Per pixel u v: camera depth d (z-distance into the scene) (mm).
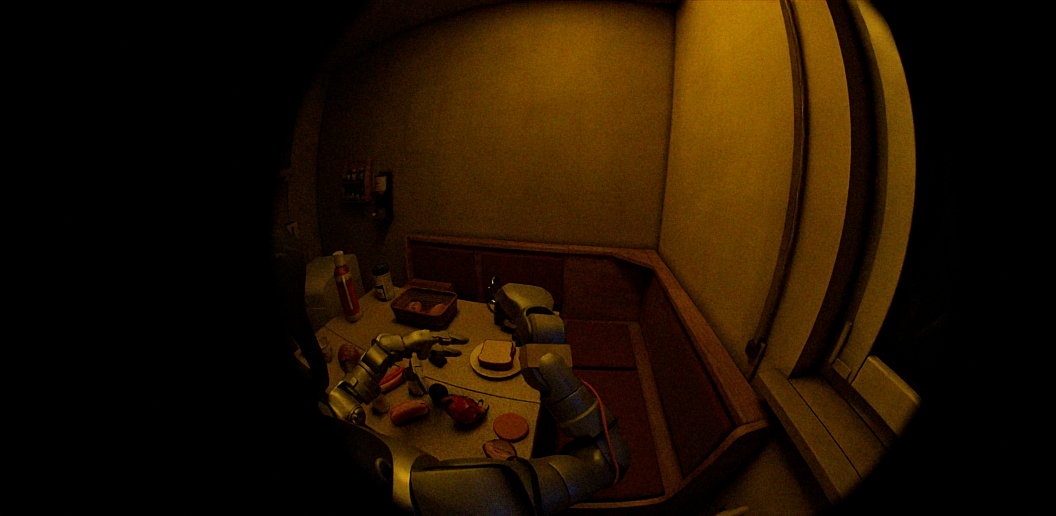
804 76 349
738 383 493
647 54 1259
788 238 433
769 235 529
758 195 578
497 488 104
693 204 1031
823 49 267
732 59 637
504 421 461
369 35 731
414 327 721
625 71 1283
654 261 1340
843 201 304
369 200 1282
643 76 1298
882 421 154
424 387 328
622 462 223
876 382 205
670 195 1364
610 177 1443
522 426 460
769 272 518
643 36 1222
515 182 1404
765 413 386
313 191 1098
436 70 1139
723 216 769
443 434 367
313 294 484
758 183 577
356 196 1225
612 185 1455
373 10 489
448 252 1379
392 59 1024
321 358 63
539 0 1083
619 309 1581
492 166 1366
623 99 1330
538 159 1382
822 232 358
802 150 404
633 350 1318
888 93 187
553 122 1334
